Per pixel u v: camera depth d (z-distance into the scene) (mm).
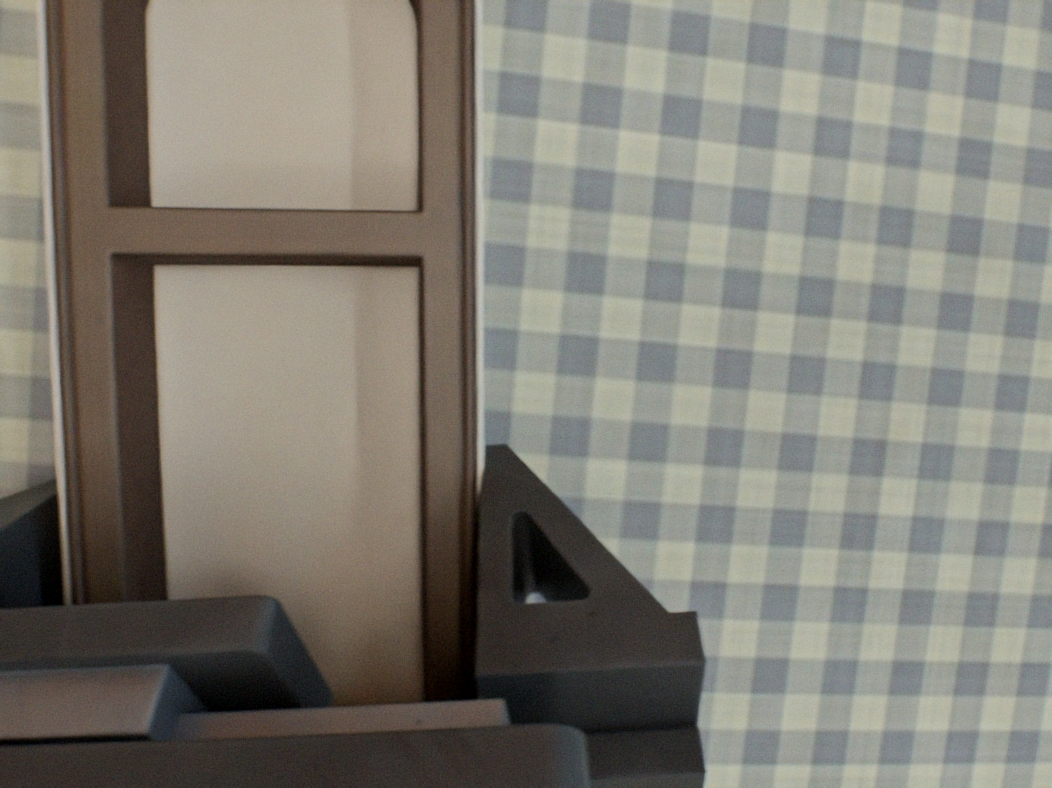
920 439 186
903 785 194
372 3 150
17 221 155
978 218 183
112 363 129
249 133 149
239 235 130
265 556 156
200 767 80
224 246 130
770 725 188
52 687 90
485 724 88
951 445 188
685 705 118
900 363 184
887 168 179
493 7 164
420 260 140
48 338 158
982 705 195
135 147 140
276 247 131
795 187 177
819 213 178
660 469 178
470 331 137
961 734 195
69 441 129
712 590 182
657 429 177
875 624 189
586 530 128
